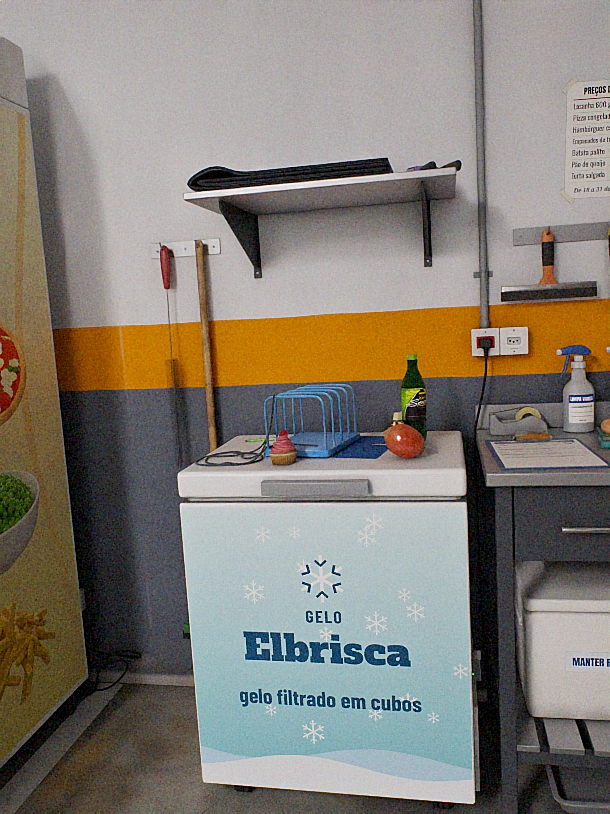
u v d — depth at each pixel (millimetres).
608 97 1863
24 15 2141
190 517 1660
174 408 2228
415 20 1929
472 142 1945
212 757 1740
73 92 2146
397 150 1987
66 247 2222
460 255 1994
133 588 2348
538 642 1672
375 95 1977
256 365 2156
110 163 2155
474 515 2091
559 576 1788
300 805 1760
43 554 2029
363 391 2103
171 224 2145
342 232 2049
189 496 1651
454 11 1907
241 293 2133
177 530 2287
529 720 1694
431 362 2052
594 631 1644
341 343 2096
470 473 2076
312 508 1598
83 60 2126
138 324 2212
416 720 1622
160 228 2154
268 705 1690
